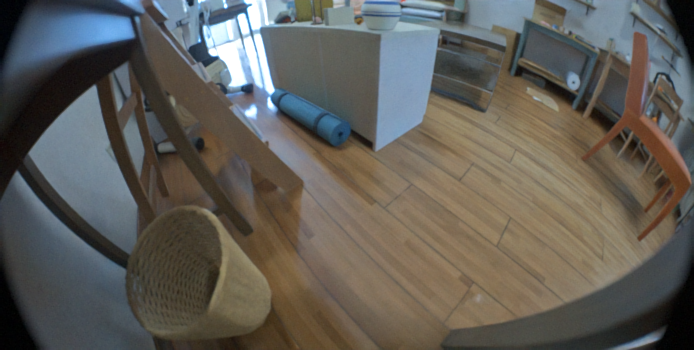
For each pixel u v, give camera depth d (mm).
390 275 507
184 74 321
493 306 396
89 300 146
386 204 677
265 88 1465
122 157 308
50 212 126
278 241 593
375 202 685
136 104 461
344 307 451
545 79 1663
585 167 710
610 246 367
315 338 393
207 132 1077
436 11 1831
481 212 620
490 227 574
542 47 1499
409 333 389
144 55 204
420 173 768
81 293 133
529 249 489
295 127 1033
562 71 1427
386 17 527
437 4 1743
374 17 534
